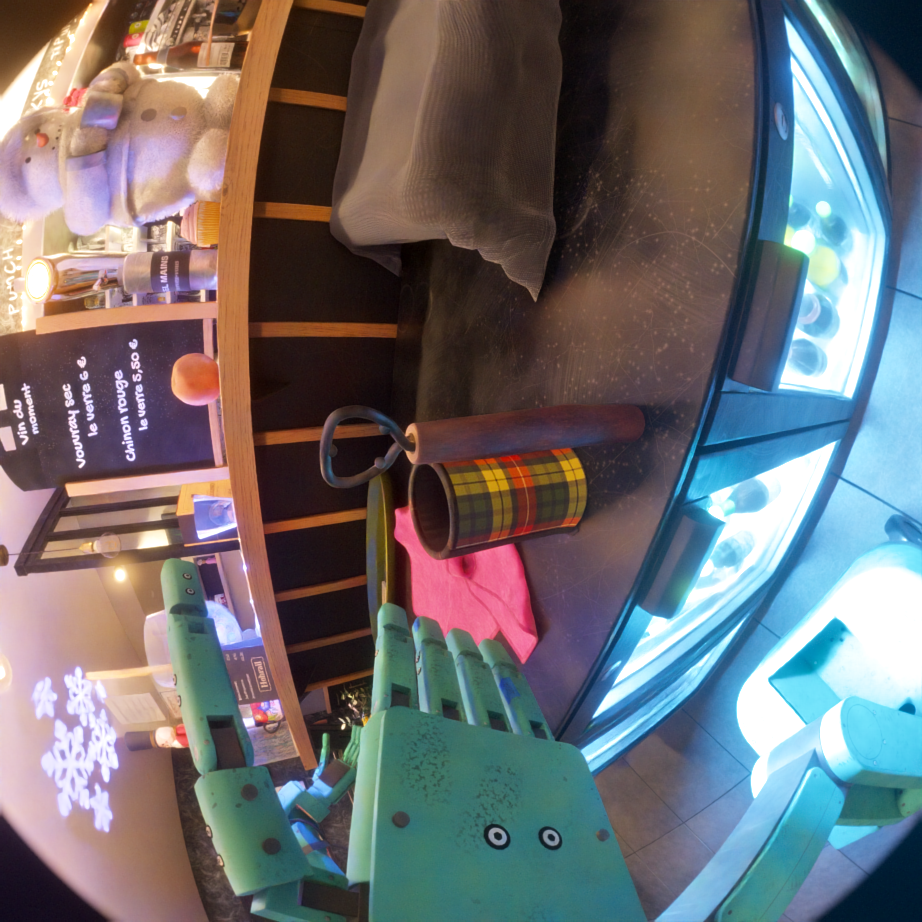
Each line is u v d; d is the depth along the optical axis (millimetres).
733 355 215
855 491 688
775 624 872
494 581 437
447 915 52
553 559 357
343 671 968
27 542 1264
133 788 1530
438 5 196
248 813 61
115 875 731
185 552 1586
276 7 268
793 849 206
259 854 53
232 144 345
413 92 290
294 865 55
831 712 347
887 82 292
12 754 595
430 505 329
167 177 397
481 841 76
